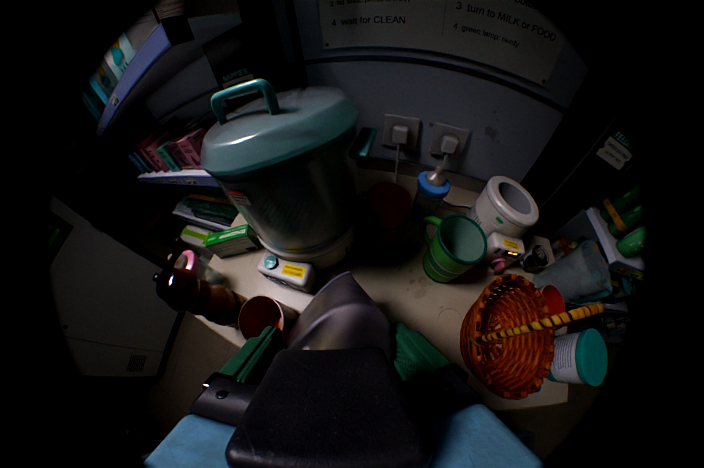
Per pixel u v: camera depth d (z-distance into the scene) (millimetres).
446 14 135
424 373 65
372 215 293
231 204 529
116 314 544
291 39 234
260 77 245
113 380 481
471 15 120
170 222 1363
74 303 296
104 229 539
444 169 421
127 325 609
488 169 366
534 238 335
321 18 189
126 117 344
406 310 296
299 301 320
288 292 331
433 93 275
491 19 110
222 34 162
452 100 271
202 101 388
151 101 374
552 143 218
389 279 330
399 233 326
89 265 400
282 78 301
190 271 190
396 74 267
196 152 297
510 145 286
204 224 632
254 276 353
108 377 451
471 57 181
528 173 309
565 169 197
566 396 127
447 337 260
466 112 279
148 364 709
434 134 347
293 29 211
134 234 979
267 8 164
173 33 77
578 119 139
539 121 207
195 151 294
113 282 545
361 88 314
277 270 294
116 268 567
